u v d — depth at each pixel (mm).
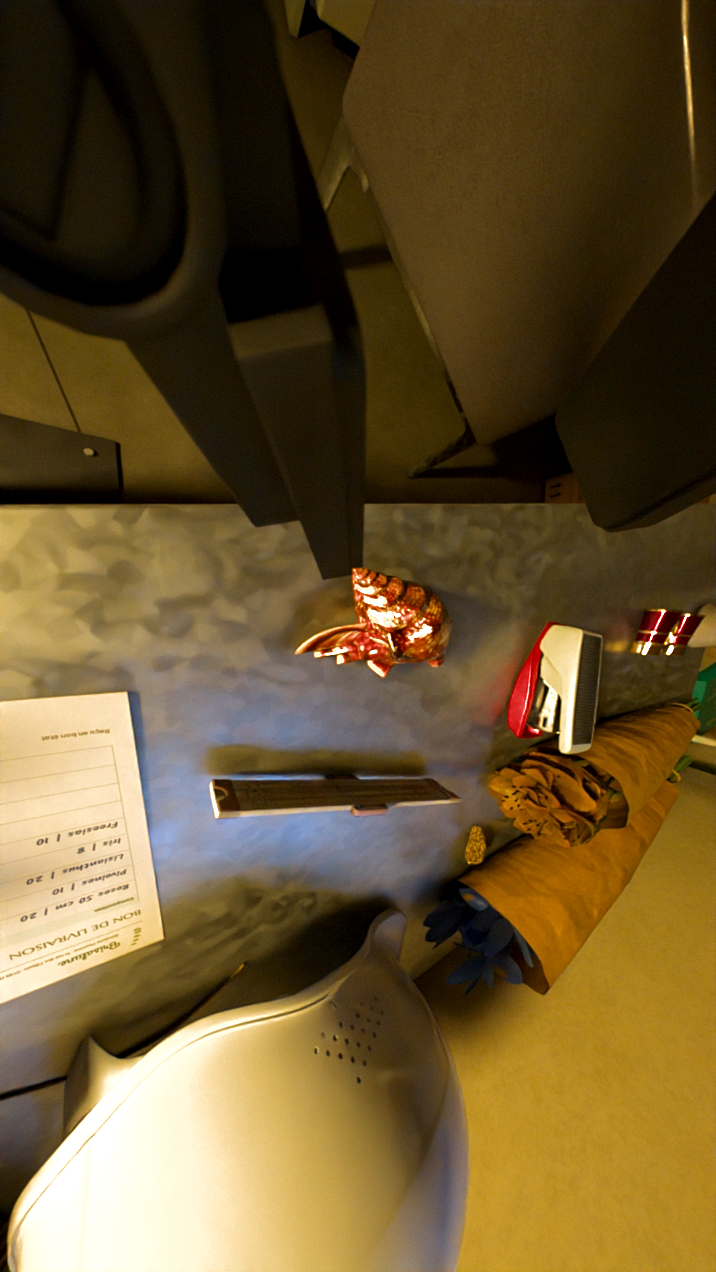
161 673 154
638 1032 310
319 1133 139
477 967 299
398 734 240
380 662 194
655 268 473
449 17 418
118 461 751
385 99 501
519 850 338
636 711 441
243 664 171
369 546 187
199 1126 139
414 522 197
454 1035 322
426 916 330
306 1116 142
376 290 905
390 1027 183
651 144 404
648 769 285
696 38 347
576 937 275
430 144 508
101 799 156
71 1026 182
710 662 708
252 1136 136
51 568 126
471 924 294
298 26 684
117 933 179
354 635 171
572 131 428
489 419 782
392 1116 150
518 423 748
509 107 441
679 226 436
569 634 252
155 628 148
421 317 713
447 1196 143
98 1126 144
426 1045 187
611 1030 313
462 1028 326
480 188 511
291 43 698
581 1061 296
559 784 277
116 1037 198
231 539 153
